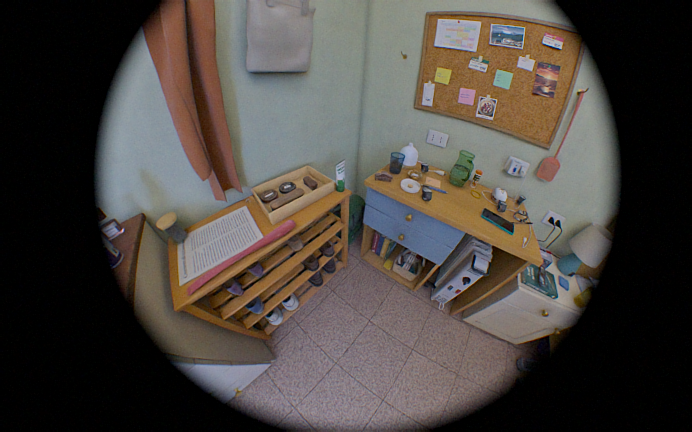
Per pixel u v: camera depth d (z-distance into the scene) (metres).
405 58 0.725
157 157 0.288
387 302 0.843
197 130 0.303
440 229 0.574
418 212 0.615
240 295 0.408
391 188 0.663
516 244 0.389
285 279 0.655
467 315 0.653
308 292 0.807
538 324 0.354
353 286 0.935
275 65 0.450
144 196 0.272
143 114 0.222
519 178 0.586
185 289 0.240
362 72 0.905
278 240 0.442
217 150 0.431
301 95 0.655
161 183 0.314
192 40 0.218
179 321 0.194
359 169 1.290
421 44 0.641
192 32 0.206
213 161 0.444
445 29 0.530
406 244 0.728
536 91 0.403
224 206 0.535
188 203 0.406
